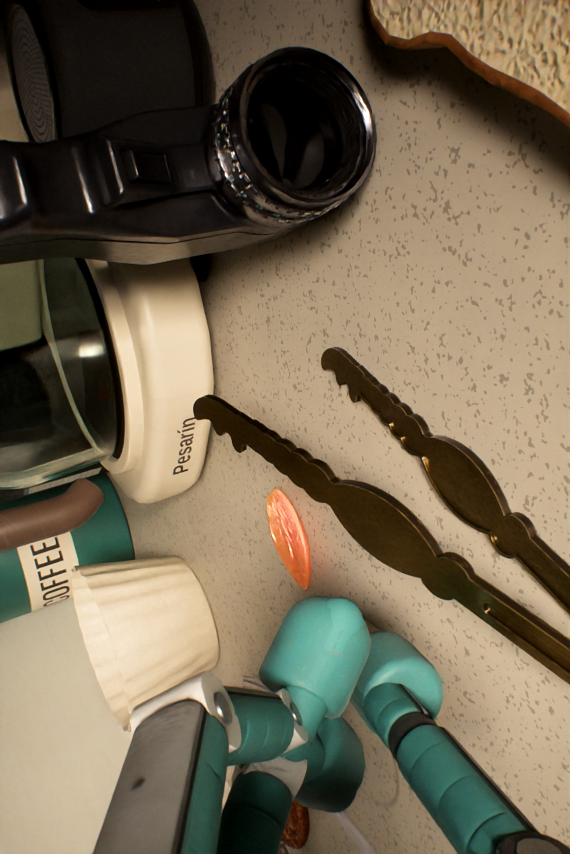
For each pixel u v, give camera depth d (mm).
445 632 273
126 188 214
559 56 158
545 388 203
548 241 189
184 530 509
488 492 229
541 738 242
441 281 227
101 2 277
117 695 537
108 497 637
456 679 275
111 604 471
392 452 273
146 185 221
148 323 350
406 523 213
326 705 192
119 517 634
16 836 545
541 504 215
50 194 213
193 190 234
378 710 199
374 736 344
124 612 473
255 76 218
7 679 635
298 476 239
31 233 212
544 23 159
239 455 394
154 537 578
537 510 217
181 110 236
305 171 230
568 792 238
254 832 170
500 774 267
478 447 232
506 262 203
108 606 469
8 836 545
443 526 258
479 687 264
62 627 677
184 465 406
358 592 322
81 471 577
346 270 268
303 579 348
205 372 369
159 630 477
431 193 221
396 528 217
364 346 270
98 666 549
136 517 609
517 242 198
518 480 221
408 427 256
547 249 190
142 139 231
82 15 274
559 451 204
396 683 208
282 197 220
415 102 217
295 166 229
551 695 233
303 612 201
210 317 380
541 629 195
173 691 138
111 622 466
